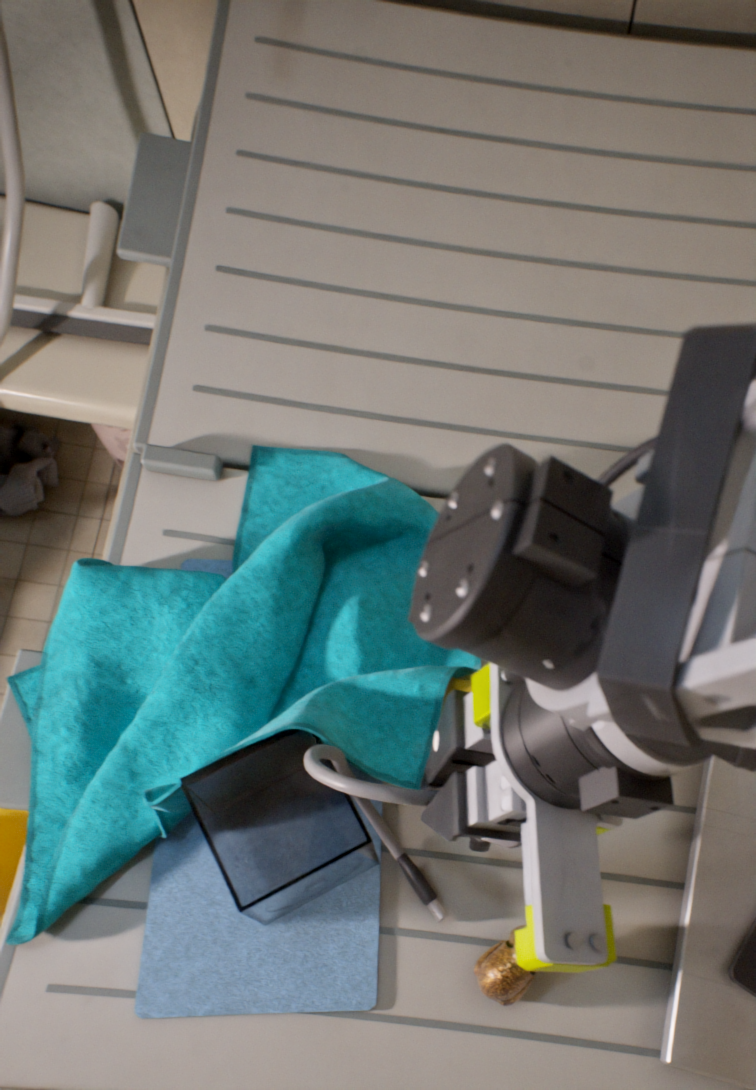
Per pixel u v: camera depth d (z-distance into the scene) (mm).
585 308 700
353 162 725
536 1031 546
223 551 627
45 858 559
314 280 694
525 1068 540
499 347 686
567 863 338
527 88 752
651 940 565
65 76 893
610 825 356
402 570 623
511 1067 540
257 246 699
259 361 672
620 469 329
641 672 217
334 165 723
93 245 981
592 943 330
